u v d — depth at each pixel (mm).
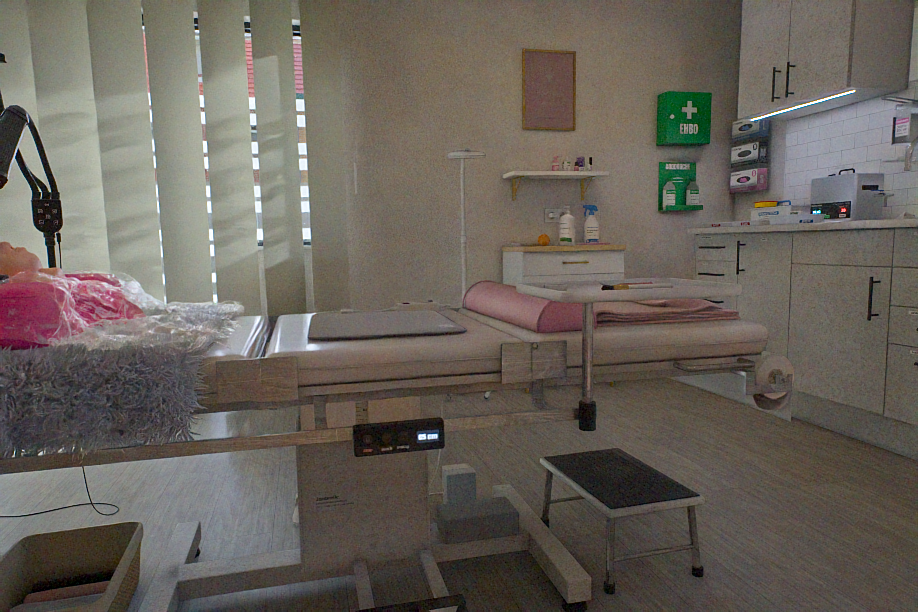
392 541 1527
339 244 3399
